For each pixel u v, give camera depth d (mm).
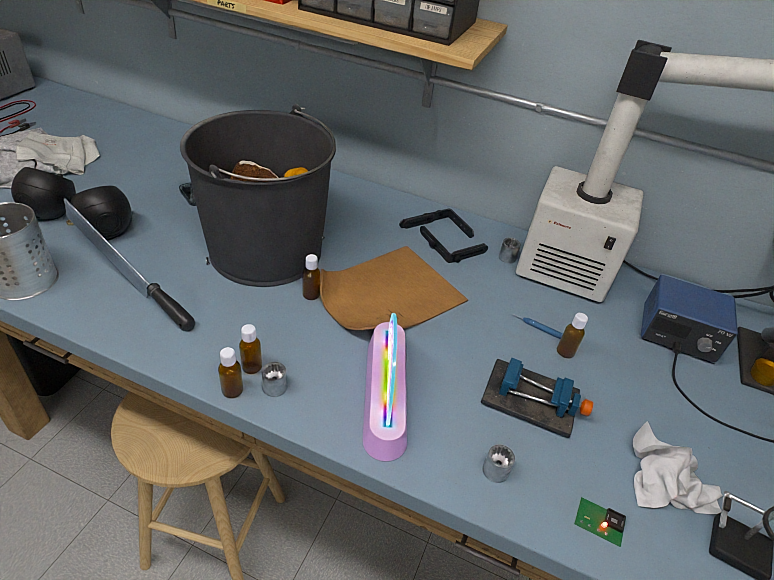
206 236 1143
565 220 1140
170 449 1185
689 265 1317
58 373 1909
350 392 994
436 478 885
